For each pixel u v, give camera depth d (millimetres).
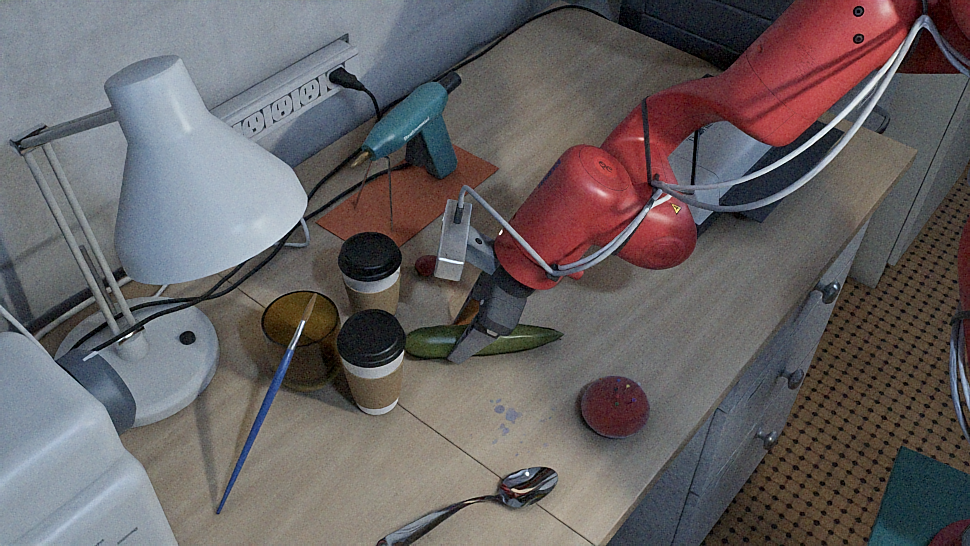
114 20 957
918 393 1912
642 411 923
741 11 1396
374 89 1344
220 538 852
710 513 1519
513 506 874
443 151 1183
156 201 598
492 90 1365
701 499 1370
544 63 1418
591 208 816
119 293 934
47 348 1005
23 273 1015
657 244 845
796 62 742
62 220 862
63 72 939
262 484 893
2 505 550
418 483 897
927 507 865
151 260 603
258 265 1086
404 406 961
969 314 616
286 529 860
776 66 752
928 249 2218
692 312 1062
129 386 947
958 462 1795
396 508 878
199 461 909
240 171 613
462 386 981
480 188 1208
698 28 1459
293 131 1250
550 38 1469
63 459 573
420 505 880
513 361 1006
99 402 601
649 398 975
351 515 871
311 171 1225
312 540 852
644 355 1016
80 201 1030
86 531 593
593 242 855
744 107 773
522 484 895
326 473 903
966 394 636
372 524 865
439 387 979
